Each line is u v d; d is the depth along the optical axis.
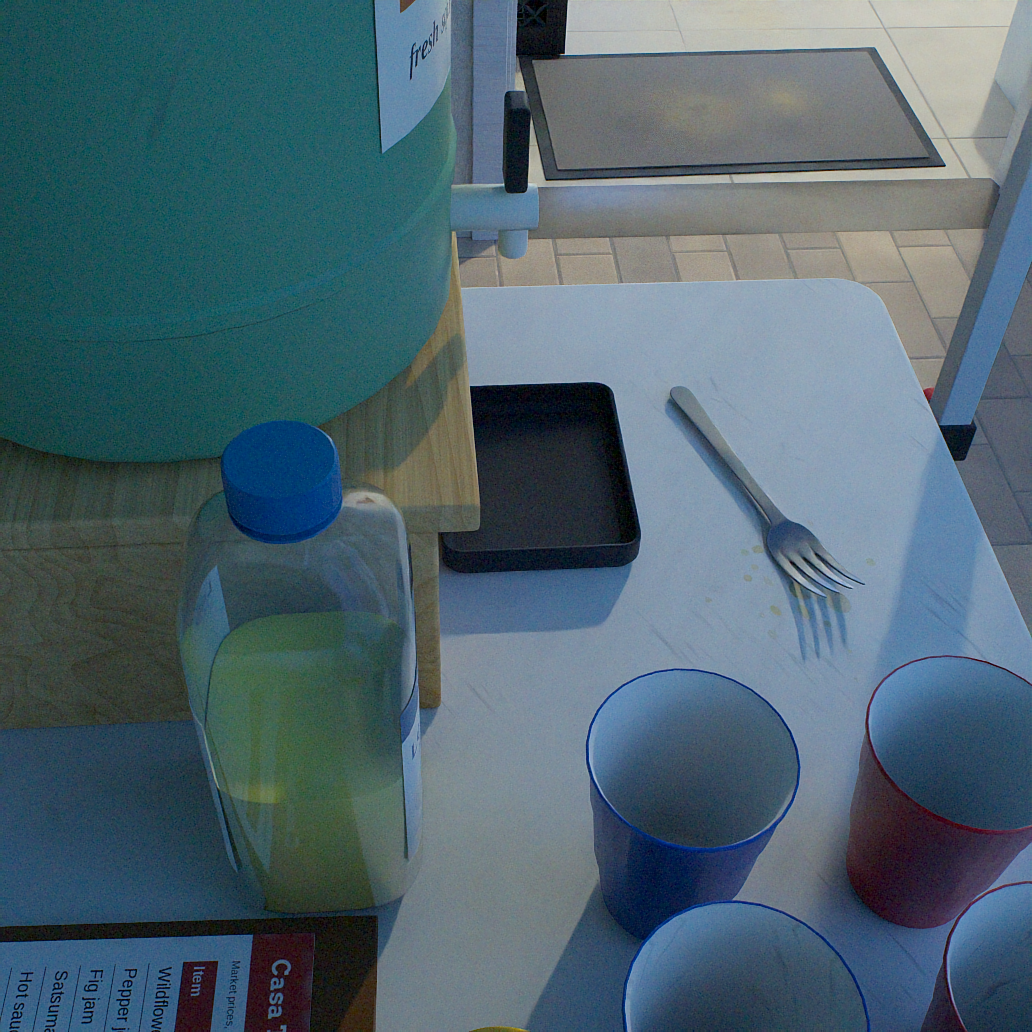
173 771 0.704
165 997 0.616
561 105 2.614
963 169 2.511
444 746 0.719
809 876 0.673
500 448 0.876
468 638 0.771
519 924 0.650
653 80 2.692
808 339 0.969
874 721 0.622
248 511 0.485
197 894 0.656
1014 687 0.615
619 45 2.805
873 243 2.336
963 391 1.153
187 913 0.649
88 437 0.607
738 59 2.763
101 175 0.509
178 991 0.618
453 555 0.789
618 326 0.973
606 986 0.630
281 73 0.507
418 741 0.589
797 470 0.875
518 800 0.698
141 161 0.507
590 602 0.792
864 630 0.783
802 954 0.533
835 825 0.693
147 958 0.629
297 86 0.515
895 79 2.740
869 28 2.891
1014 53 2.659
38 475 0.627
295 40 0.502
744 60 2.761
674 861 0.561
